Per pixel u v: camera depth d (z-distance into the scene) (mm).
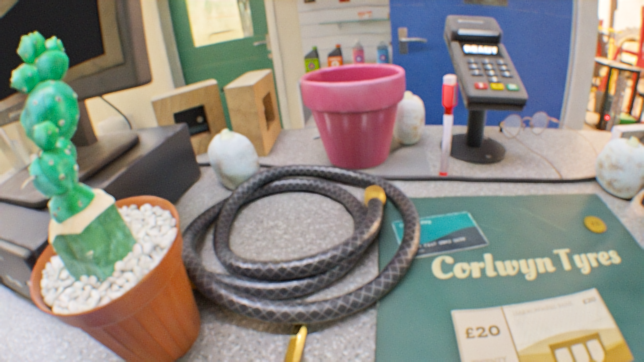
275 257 286
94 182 271
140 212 213
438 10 1286
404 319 207
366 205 324
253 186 361
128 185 300
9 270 203
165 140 364
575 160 377
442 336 188
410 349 184
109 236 150
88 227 136
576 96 1319
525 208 295
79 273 143
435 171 394
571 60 1230
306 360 190
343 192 344
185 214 366
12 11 188
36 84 132
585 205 279
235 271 249
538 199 305
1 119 265
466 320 194
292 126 2538
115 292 137
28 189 254
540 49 1225
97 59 194
